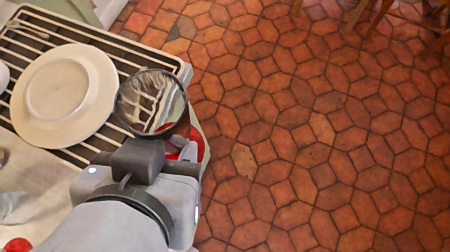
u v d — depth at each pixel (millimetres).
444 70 1544
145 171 187
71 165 527
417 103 1482
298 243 1275
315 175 1377
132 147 201
